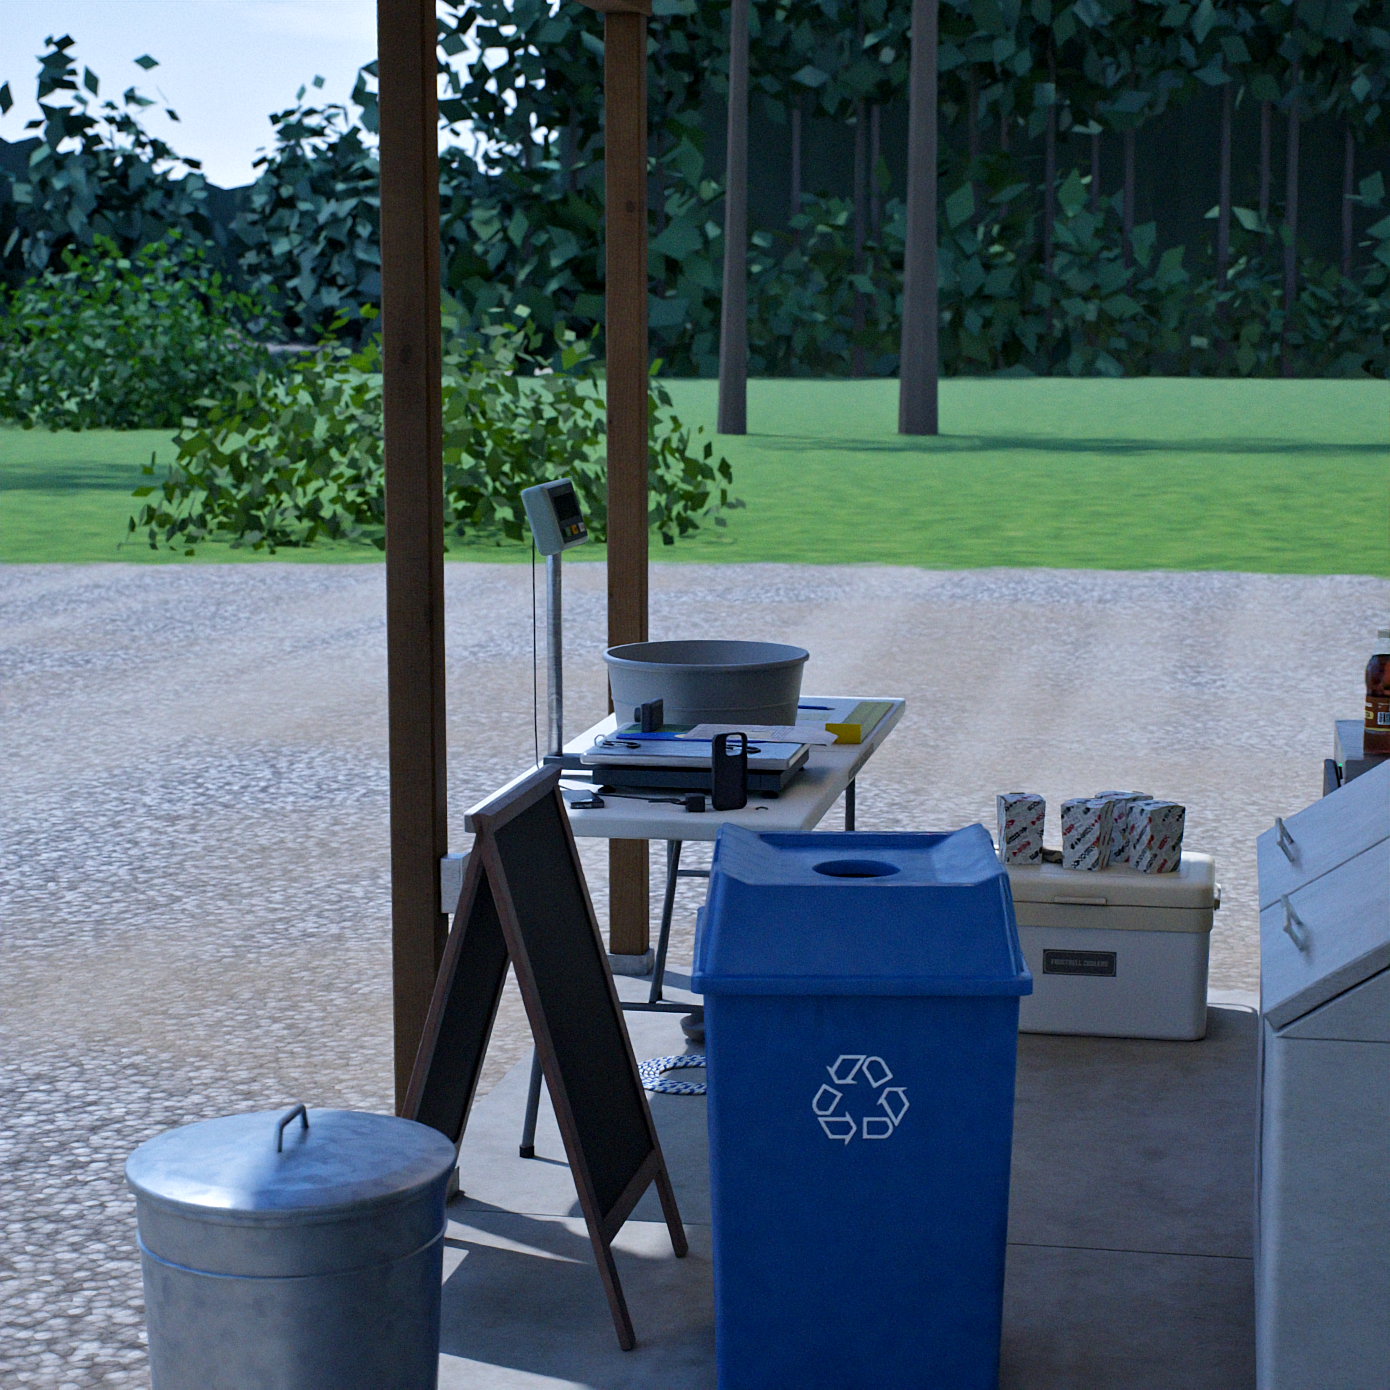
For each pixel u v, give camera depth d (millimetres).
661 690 6018
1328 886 4130
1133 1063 6331
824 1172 4276
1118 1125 5856
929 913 4220
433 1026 4588
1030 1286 4902
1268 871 4501
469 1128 5841
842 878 4363
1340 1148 3653
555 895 4838
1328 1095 3646
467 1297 4852
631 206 6904
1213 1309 4790
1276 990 3723
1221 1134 5792
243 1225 3437
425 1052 4597
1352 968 3629
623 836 5315
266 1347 3473
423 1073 4604
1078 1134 5794
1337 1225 3667
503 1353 4594
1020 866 6640
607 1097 4842
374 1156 3585
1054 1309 4791
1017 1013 4232
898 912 4221
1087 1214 5287
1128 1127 5842
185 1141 3657
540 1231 5195
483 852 4530
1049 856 6686
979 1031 4230
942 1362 4323
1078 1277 4947
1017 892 6527
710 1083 4259
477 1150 5690
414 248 5095
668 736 5726
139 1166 3581
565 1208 5326
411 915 5274
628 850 7133
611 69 6867
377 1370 3528
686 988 7025
